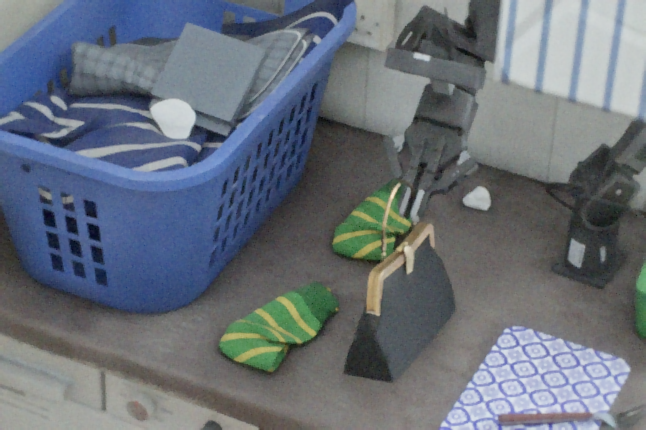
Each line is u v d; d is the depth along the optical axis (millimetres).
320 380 2431
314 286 2530
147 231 2408
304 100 2813
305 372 2443
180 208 2389
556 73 1143
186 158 2437
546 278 2626
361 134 2911
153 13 2838
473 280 2616
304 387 2419
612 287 2614
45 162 2365
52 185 2419
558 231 2718
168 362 2450
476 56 2409
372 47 2787
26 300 2545
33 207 2468
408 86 2840
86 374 2616
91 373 2610
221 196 2526
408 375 2445
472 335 2517
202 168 2340
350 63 2867
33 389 2644
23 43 2574
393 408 2391
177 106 2495
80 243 2474
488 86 2775
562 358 2480
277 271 2618
